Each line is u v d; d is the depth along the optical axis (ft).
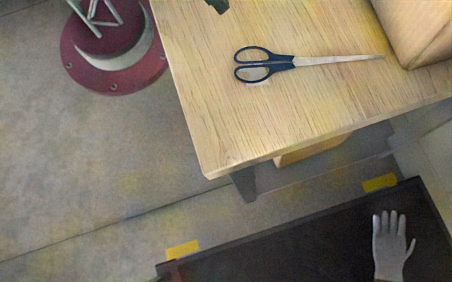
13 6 5.228
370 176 3.945
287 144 1.151
